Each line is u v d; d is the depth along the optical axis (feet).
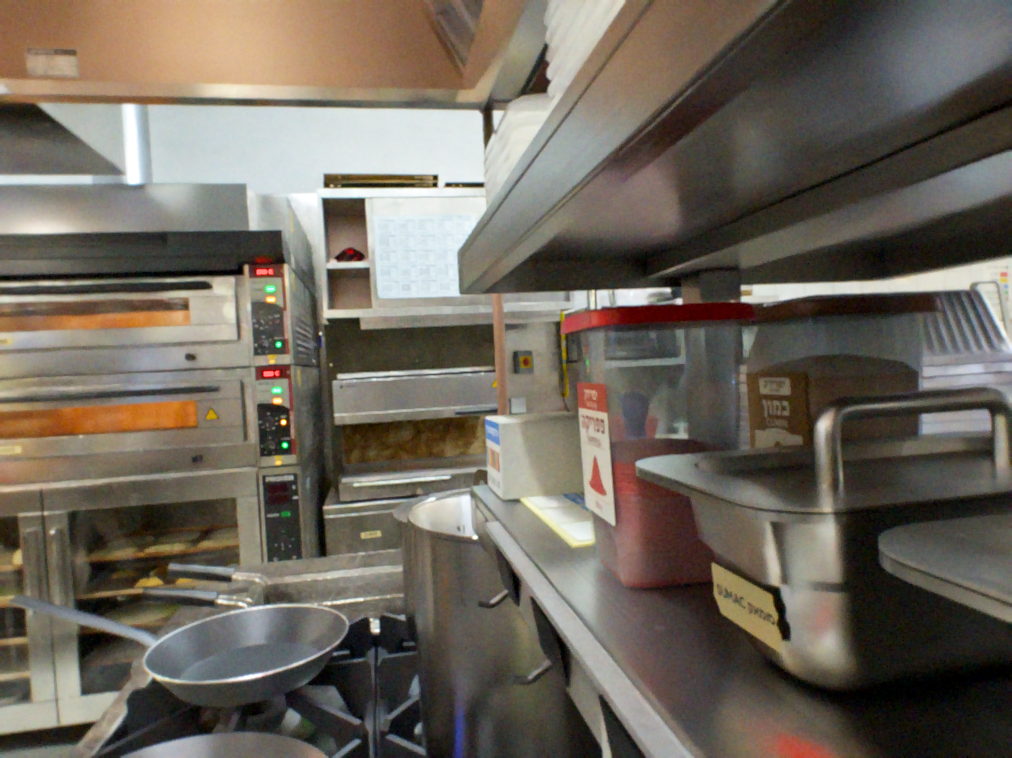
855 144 1.034
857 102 0.857
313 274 12.092
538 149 1.003
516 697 1.974
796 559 0.628
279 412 8.260
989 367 1.660
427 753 2.243
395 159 12.315
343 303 12.145
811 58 0.721
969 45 0.710
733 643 0.818
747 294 13.023
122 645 8.890
